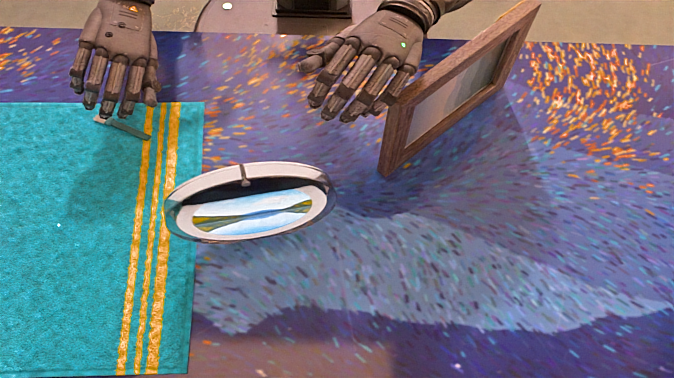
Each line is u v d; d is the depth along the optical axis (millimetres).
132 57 791
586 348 755
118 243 804
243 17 1609
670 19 1968
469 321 768
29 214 821
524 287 789
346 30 685
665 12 1981
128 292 775
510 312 774
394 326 764
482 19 1958
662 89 932
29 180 844
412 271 796
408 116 737
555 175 863
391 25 684
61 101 908
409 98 701
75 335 750
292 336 757
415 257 805
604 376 740
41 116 891
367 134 889
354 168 864
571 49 964
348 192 847
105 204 829
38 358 737
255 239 814
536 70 945
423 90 708
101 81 795
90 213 823
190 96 915
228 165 863
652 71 947
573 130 897
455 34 1929
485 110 910
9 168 852
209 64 942
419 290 785
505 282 791
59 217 820
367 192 847
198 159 862
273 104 910
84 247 801
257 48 957
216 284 785
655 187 856
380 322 766
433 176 859
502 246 814
